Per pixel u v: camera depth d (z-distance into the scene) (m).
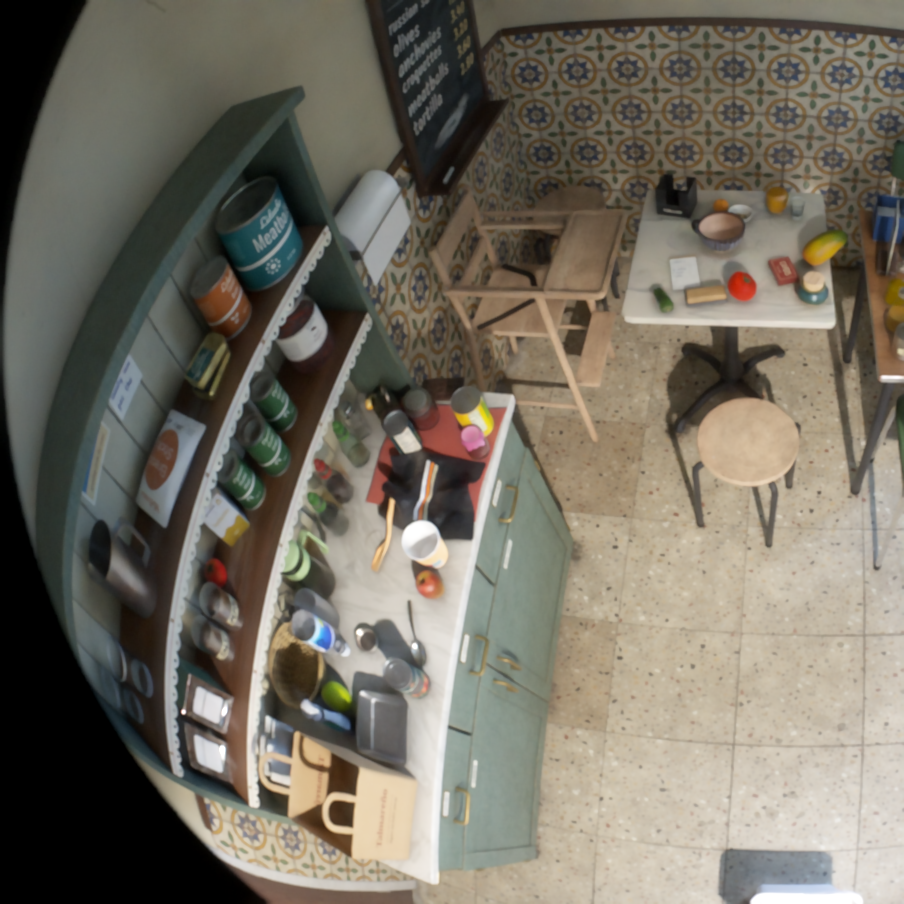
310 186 0.994
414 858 0.764
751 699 1.864
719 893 1.385
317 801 0.705
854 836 1.526
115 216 0.588
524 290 1.939
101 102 0.457
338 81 1.273
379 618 1.130
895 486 2.374
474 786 1.095
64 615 0.202
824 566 2.174
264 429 0.929
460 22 1.835
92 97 0.420
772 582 2.137
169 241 0.604
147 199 0.679
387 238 1.428
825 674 1.919
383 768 0.848
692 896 1.373
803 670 1.930
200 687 0.582
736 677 1.914
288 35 1.013
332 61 1.223
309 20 1.075
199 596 0.774
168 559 0.596
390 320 1.713
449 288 1.938
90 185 0.491
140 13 0.476
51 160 0.331
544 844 1.464
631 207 2.902
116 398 0.606
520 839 1.294
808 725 1.802
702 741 1.764
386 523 1.280
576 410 2.575
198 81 0.751
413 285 1.844
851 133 2.549
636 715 1.815
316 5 1.082
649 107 2.503
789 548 2.219
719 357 2.755
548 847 1.458
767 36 2.241
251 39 0.883
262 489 0.951
